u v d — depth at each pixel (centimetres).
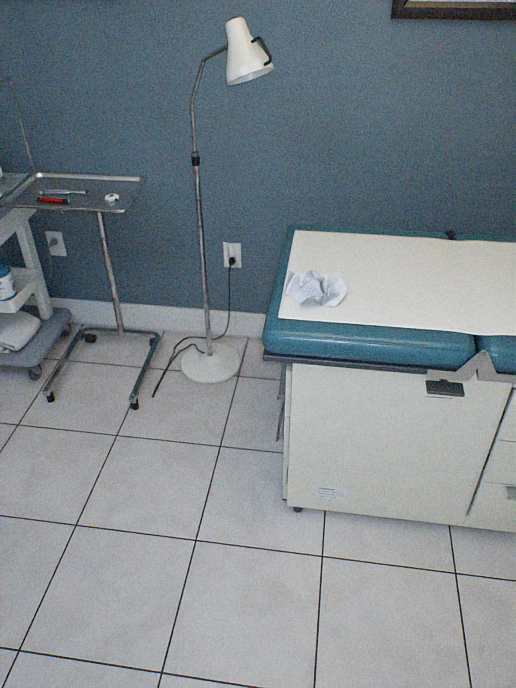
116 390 256.6
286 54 206.9
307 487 197.0
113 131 233.7
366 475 188.9
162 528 200.5
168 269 270.5
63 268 279.1
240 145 229.6
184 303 281.2
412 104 211.0
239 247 257.2
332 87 211.4
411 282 171.5
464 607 177.3
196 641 170.0
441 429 171.5
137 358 274.2
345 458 185.4
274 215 245.9
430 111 211.5
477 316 158.4
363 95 211.5
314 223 245.4
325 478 192.8
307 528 199.9
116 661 165.8
